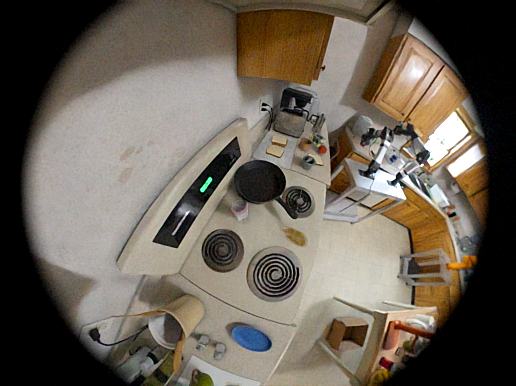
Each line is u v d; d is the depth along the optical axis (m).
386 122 0.836
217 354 0.148
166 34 0.081
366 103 0.845
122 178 0.157
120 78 0.074
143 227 0.209
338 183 1.411
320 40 0.155
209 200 0.442
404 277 0.684
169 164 0.277
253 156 0.703
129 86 0.096
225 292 0.327
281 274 0.374
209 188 0.421
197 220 0.399
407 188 0.785
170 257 0.294
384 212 1.281
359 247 1.177
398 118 0.572
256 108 0.663
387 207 0.817
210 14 0.101
